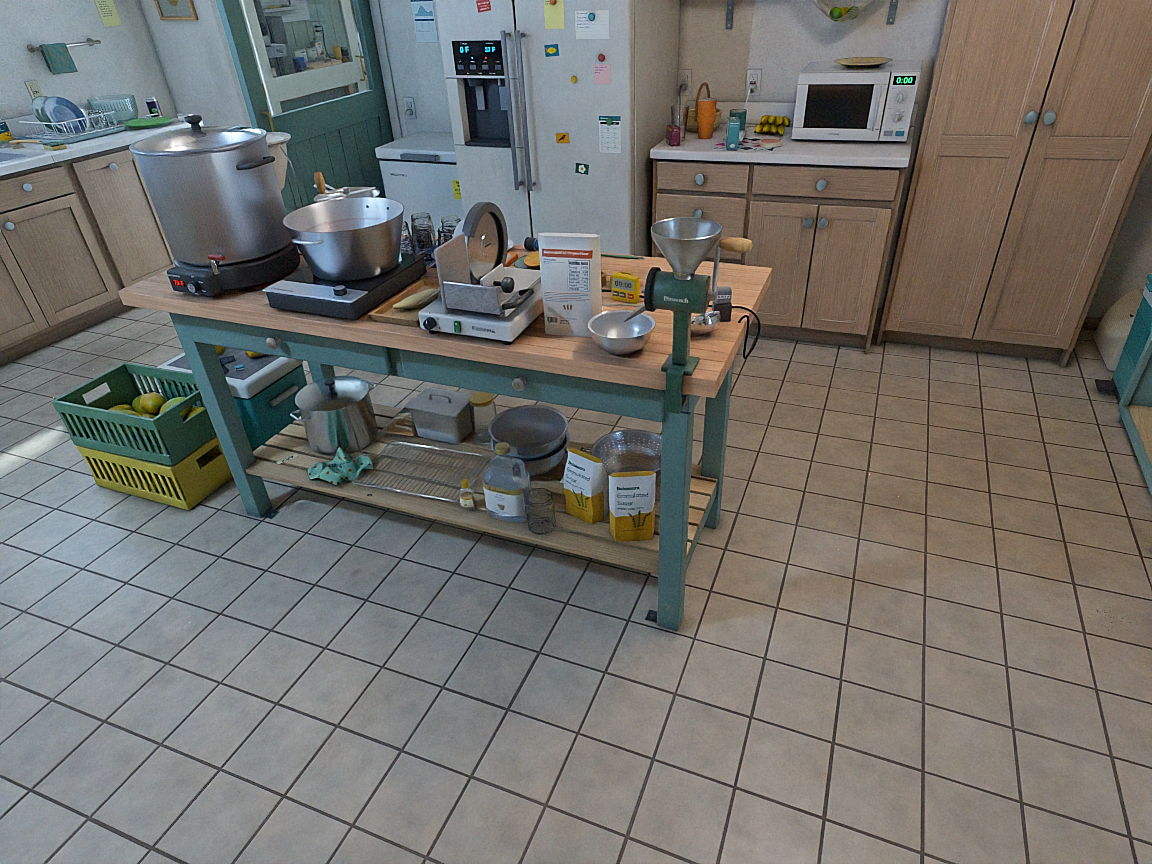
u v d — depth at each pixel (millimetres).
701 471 2399
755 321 3605
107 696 2055
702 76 3681
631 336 1733
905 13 3243
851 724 1867
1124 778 1727
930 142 3019
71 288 4021
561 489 2384
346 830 1702
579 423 3125
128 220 4250
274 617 2269
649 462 2434
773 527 2506
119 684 2087
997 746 1802
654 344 1717
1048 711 1877
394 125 4477
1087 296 3104
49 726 1985
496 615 2229
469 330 1756
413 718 1941
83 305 4089
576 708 1941
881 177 3056
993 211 3069
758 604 2217
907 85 3032
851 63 3239
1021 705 1894
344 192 2339
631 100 3145
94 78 4548
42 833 1741
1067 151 2867
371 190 2421
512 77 3271
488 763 1822
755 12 3452
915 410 3083
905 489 2646
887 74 3038
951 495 2606
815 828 1655
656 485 2394
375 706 1978
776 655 2055
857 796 1712
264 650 2161
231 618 2277
